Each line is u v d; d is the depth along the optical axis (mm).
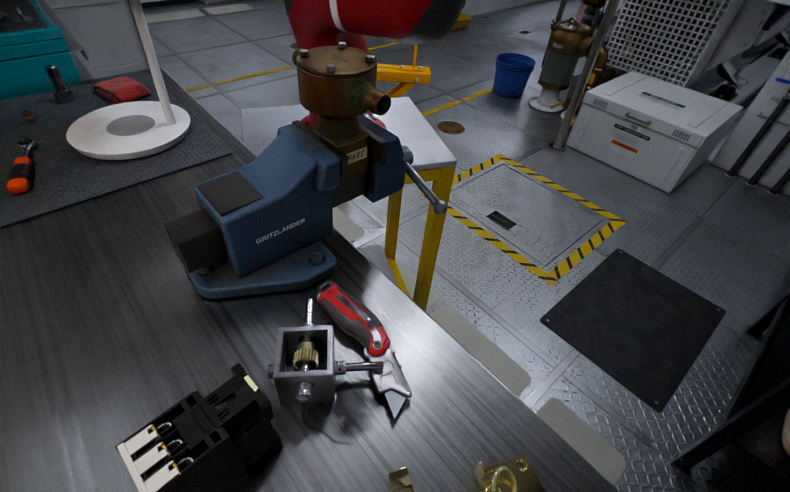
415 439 357
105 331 419
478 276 1717
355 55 441
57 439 341
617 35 2791
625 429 1268
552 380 1377
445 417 372
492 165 2378
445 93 3108
